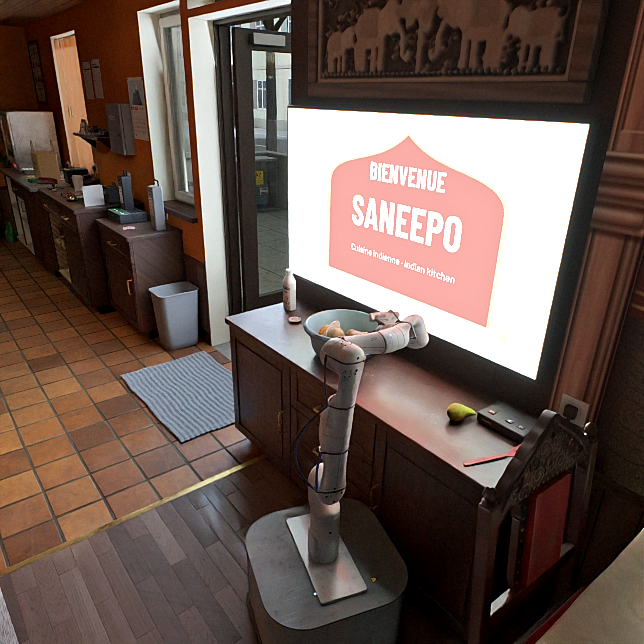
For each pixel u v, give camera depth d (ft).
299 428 7.116
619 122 4.349
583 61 4.317
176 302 11.543
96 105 14.655
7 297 14.868
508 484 3.598
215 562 6.591
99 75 13.869
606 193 4.565
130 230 11.842
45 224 15.768
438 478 5.153
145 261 11.714
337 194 7.106
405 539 5.792
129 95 12.558
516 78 4.842
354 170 6.729
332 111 6.791
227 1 8.411
